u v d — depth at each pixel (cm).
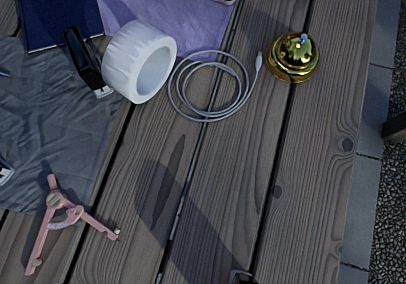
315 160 42.4
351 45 47.7
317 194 41.1
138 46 35.3
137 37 35.7
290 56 42.8
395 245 111.3
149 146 43.0
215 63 45.8
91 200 40.9
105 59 36.4
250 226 39.9
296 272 38.3
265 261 38.7
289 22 48.8
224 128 43.7
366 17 49.2
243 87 45.6
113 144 43.2
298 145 43.0
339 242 39.4
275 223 40.0
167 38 37.9
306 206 40.7
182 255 38.9
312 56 43.0
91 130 43.5
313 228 39.9
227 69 45.9
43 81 45.7
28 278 37.7
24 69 46.3
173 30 48.3
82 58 37.5
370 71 131.2
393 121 116.6
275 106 44.7
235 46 47.6
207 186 41.4
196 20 48.8
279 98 45.1
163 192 41.1
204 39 47.8
